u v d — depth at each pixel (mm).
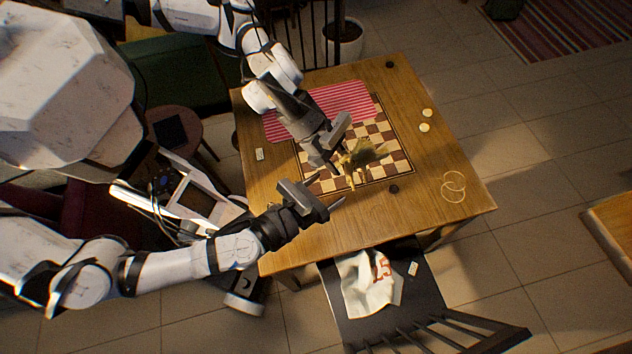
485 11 2441
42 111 436
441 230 1144
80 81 477
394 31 2376
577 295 1407
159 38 1498
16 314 1468
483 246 1534
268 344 1361
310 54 2288
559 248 1514
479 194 883
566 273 1455
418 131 1002
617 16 2344
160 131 1316
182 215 830
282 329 1388
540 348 1311
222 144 1912
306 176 936
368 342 957
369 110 1049
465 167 929
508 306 1396
